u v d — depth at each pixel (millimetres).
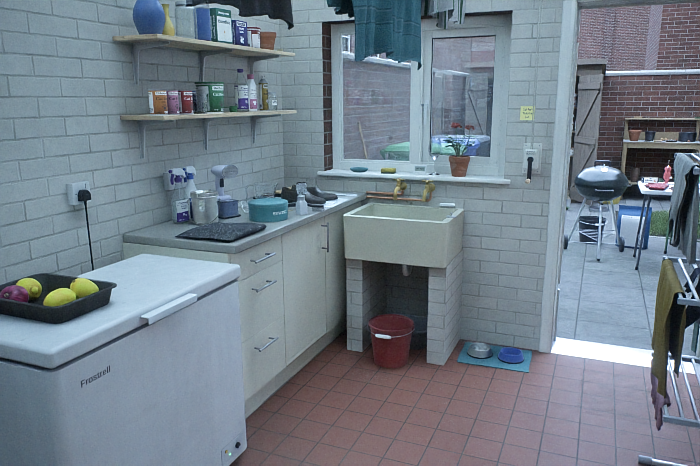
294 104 3851
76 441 1651
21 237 2196
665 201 8627
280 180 3952
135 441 1873
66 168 2357
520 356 3393
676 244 1891
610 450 2555
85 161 2441
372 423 2780
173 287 2059
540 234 3422
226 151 3355
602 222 6076
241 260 2559
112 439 1779
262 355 2794
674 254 5724
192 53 3012
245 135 3521
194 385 2135
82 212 2448
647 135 8645
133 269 2281
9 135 2119
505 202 3461
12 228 2159
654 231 6537
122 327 1774
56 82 2282
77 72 2368
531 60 3244
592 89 7802
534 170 3356
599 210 5593
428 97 3656
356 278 3471
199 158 3134
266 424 2777
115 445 1793
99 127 2495
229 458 2389
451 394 3047
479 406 2927
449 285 3340
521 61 3265
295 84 3819
